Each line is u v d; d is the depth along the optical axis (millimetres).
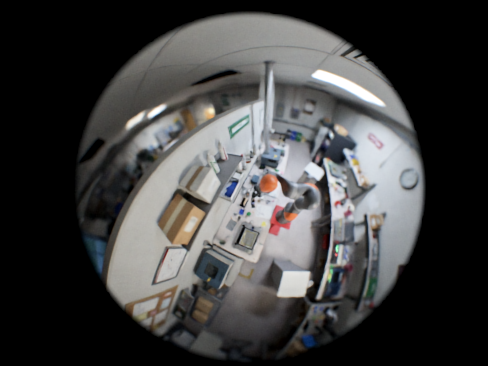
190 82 780
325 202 2038
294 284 769
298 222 2064
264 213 1394
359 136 1110
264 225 1291
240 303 1058
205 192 512
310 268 1384
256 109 1231
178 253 562
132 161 2357
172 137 2361
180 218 395
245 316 830
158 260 356
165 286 350
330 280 604
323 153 2199
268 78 642
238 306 1007
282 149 2277
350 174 1502
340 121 1861
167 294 331
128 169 2190
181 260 597
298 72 642
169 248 462
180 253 587
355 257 689
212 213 1040
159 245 384
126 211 195
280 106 3153
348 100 1073
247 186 1688
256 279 1411
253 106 1095
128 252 161
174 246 524
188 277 702
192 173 511
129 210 203
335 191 1479
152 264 298
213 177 563
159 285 294
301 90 2194
